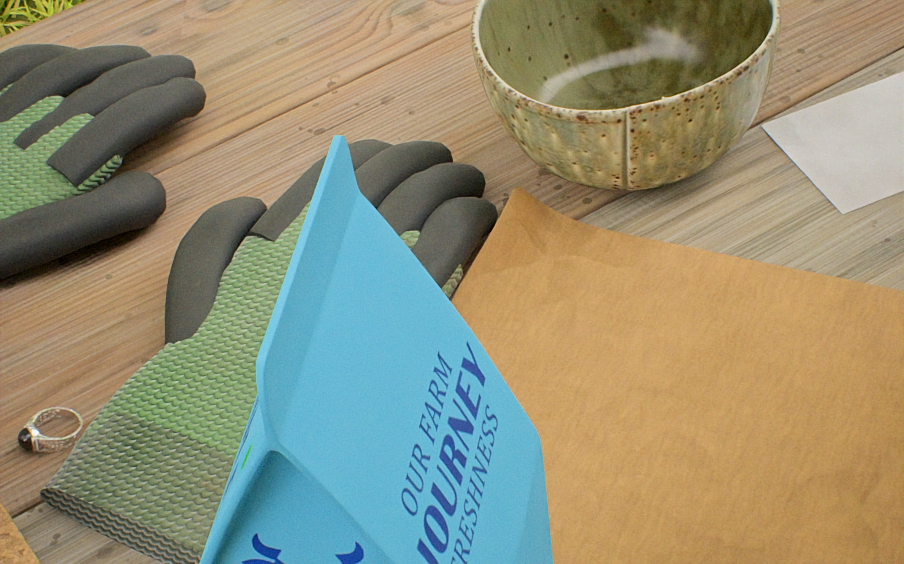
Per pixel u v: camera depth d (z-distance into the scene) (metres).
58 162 0.817
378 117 0.866
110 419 0.722
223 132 0.868
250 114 0.876
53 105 0.843
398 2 0.928
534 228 0.790
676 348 0.744
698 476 0.697
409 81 0.883
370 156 0.807
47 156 0.823
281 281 0.754
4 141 0.832
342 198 0.442
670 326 0.753
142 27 0.933
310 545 0.432
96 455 0.707
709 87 0.746
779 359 0.735
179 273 0.766
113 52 0.870
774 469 0.696
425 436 0.448
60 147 0.825
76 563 0.696
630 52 0.860
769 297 0.759
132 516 0.683
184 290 0.759
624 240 0.790
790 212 0.795
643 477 0.699
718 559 0.669
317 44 0.910
